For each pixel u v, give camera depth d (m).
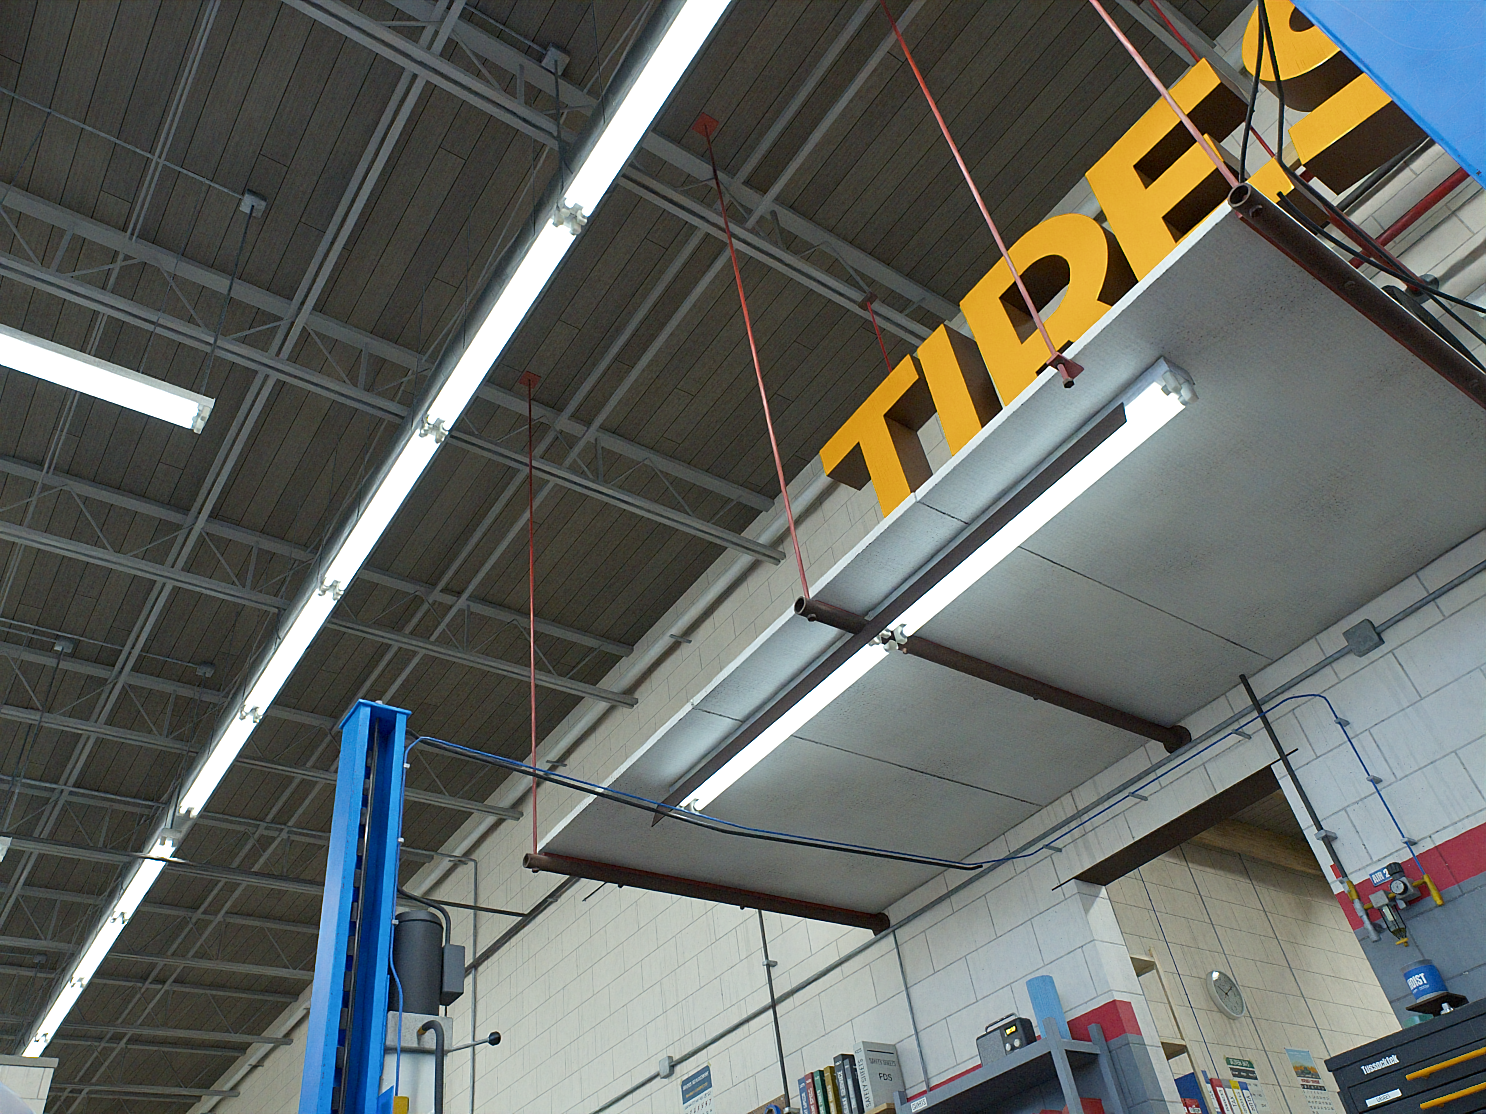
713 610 7.831
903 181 5.910
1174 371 2.986
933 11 5.254
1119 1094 4.208
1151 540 3.610
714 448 7.188
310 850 10.375
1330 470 3.460
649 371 6.650
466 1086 8.713
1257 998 7.255
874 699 4.116
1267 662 4.268
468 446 6.223
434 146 5.442
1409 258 4.331
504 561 7.741
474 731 9.252
